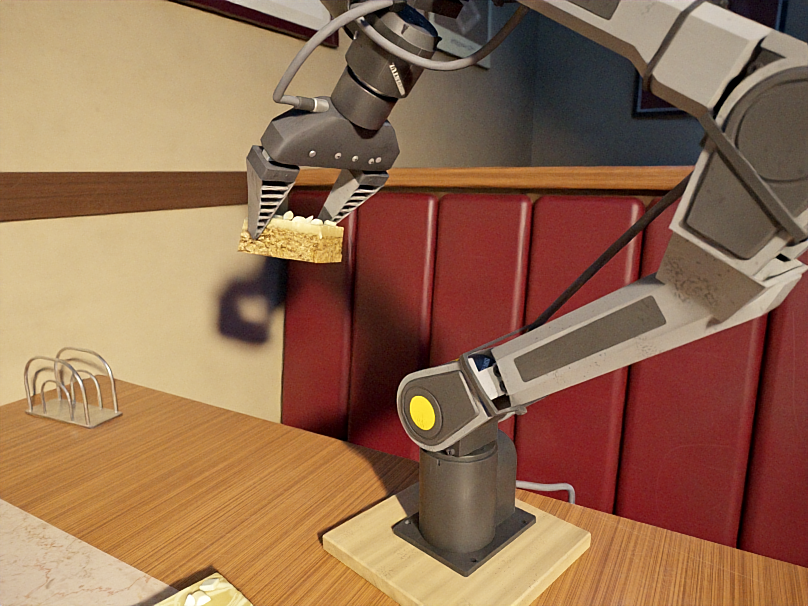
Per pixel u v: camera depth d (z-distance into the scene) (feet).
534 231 3.175
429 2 1.321
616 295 1.074
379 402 3.756
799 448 2.638
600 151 8.441
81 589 1.444
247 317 3.920
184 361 3.493
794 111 0.764
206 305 3.595
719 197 0.846
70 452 2.159
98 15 2.804
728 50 0.860
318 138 1.508
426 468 1.484
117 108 2.941
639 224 1.246
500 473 1.566
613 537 1.649
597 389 3.063
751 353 2.706
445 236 3.428
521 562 1.473
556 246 3.109
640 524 1.709
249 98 3.718
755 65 0.826
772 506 2.709
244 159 3.738
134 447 2.196
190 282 3.467
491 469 1.470
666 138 7.982
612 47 1.004
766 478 2.712
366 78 1.434
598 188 2.950
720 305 0.914
